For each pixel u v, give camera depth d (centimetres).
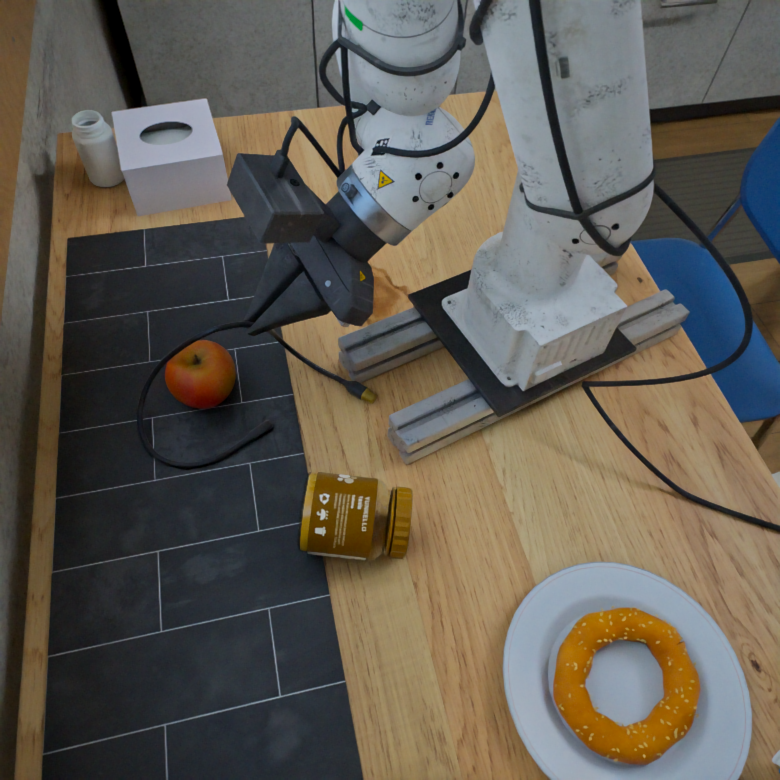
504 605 59.3
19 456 68.2
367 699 54.6
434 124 52.4
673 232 195.9
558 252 58.2
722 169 213.3
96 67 144.9
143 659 55.4
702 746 52.4
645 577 59.4
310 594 58.9
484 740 53.3
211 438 67.3
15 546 63.7
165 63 167.1
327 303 57.7
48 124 99.8
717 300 119.5
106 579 59.0
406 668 56.0
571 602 58.2
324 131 96.5
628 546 62.9
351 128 54.4
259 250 82.3
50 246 81.6
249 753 51.9
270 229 49.2
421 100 47.8
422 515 63.8
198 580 59.2
